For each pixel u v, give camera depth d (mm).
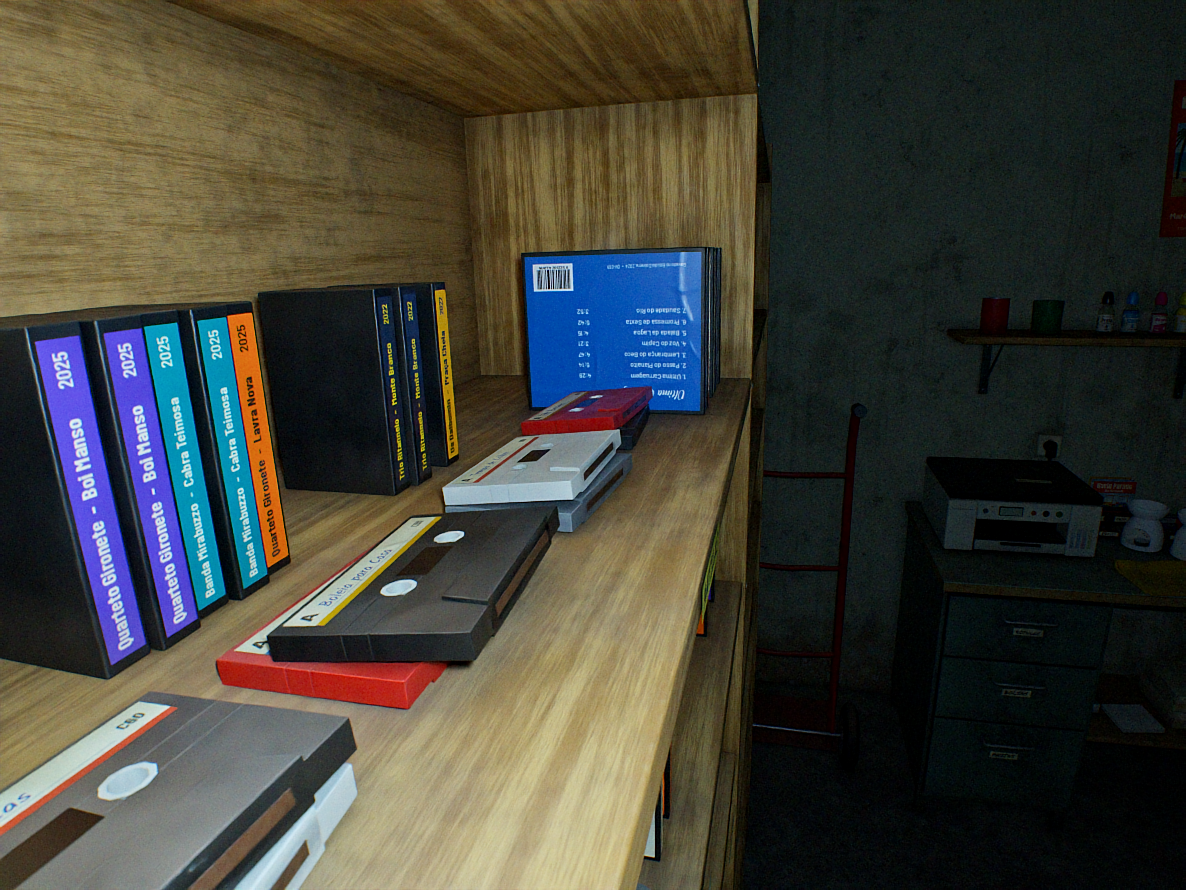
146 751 149
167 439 230
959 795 1890
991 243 2046
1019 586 1686
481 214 722
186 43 367
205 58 381
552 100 633
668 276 521
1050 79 1898
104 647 210
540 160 692
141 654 223
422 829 153
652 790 175
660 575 274
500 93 598
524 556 237
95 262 324
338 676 196
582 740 181
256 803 128
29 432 192
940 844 1838
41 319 210
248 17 384
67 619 209
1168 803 1915
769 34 2050
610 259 528
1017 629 1732
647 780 168
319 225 488
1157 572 1711
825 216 2145
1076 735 1763
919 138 2023
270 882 129
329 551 306
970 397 2173
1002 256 2047
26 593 211
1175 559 1786
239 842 124
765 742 2269
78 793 137
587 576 275
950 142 2005
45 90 295
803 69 2053
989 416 2173
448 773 170
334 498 376
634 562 286
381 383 360
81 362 199
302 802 139
